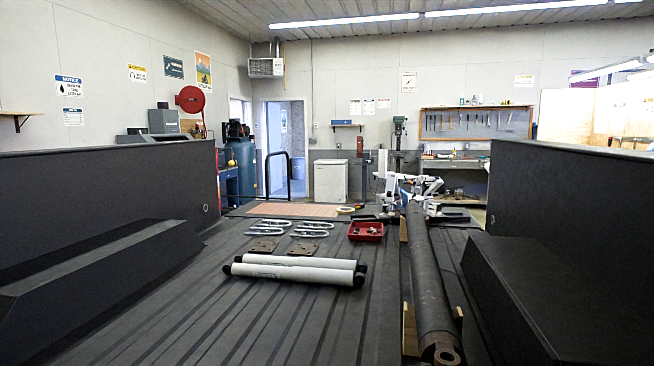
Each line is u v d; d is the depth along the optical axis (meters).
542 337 0.666
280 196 7.410
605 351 0.623
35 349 0.901
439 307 0.783
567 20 5.719
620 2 4.910
